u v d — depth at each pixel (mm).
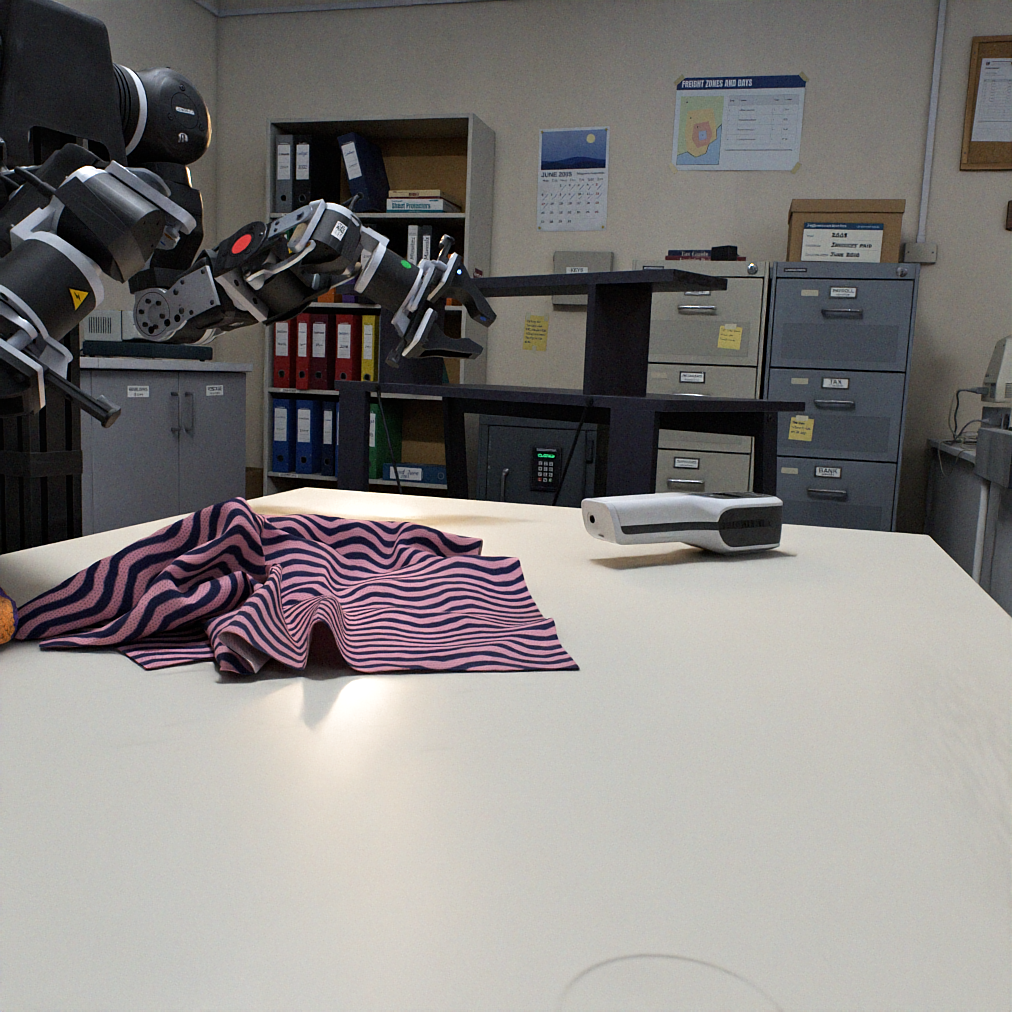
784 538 1074
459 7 4157
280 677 528
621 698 517
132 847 338
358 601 696
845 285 3294
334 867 331
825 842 363
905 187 3790
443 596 699
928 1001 272
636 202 4060
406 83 4254
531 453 3783
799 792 407
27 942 281
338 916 301
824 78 3820
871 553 1000
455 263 1073
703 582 822
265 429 4245
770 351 3383
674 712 498
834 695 537
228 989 264
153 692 496
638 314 1854
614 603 732
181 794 381
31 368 568
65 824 353
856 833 372
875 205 3471
